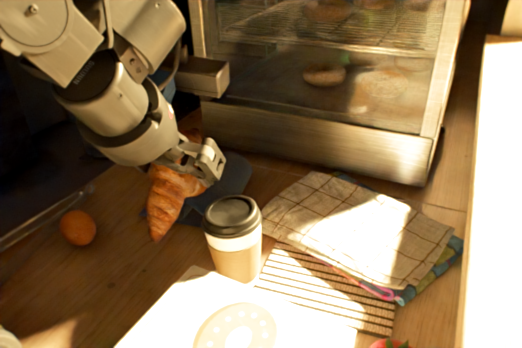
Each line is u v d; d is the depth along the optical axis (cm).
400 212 58.1
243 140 75.5
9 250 57.0
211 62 41.7
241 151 79.1
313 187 64.0
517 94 66.6
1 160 233.3
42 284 51.5
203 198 59.8
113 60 30.9
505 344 28.8
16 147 239.9
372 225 56.0
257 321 38.7
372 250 51.9
